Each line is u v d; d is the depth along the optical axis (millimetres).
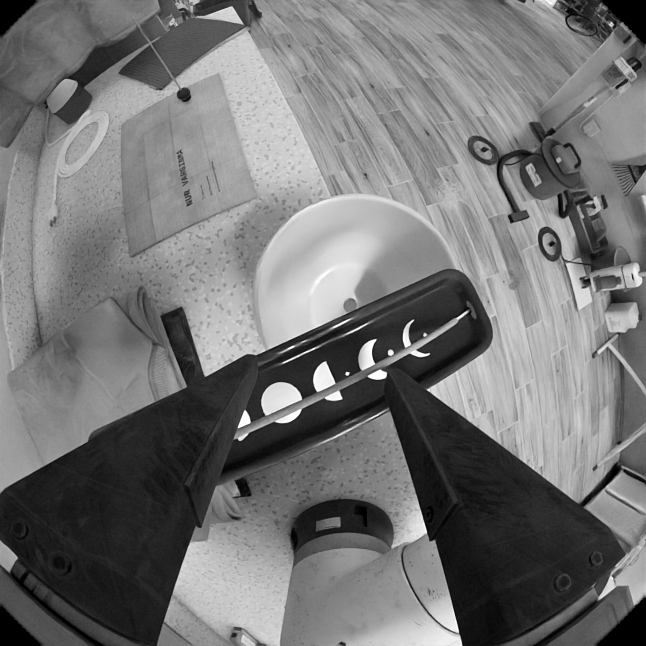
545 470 1215
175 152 357
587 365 1205
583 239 1142
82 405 278
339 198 215
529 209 1222
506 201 1228
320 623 147
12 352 288
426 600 129
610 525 731
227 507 271
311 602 178
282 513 356
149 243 358
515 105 1215
